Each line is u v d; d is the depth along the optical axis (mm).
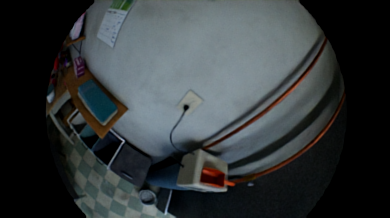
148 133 608
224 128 467
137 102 448
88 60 276
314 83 188
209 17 191
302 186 124
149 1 135
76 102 206
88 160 538
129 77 360
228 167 780
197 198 657
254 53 239
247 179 358
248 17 160
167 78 349
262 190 329
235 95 351
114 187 631
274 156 611
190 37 245
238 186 485
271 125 409
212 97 373
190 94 374
